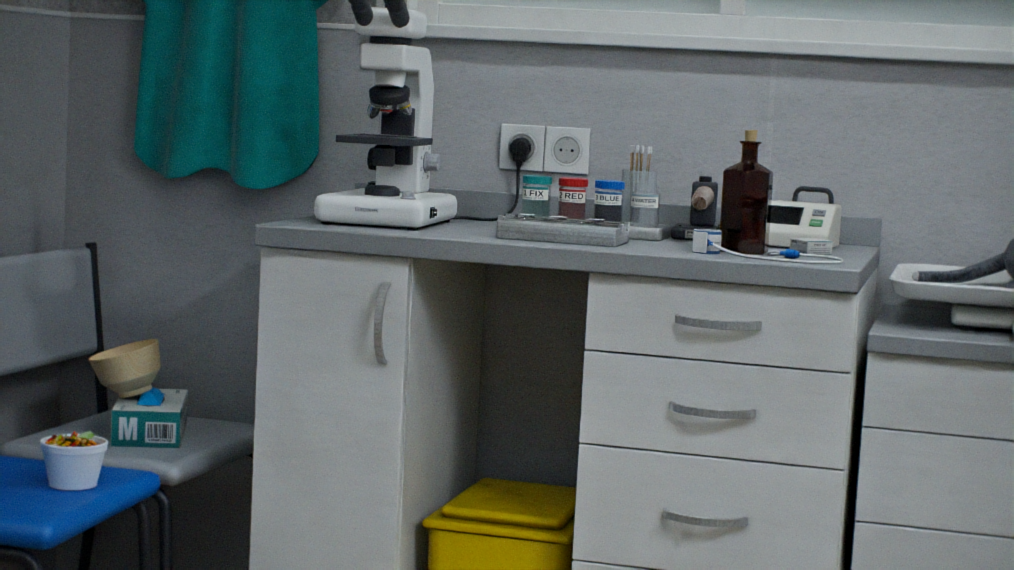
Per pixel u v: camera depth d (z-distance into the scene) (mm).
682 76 3235
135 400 3279
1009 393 2731
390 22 2989
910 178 3148
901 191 3154
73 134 3560
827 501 2764
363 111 3398
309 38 3379
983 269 3053
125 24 3509
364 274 2926
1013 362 2706
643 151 3190
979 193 3120
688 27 3280
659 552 2841
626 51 3258
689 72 3231
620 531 2854
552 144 3299
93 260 3518
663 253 2804
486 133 3340
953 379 2751
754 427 2783
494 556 2986
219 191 3490
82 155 3559
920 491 2779
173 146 3441
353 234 2902
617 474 2847
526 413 3369
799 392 2760
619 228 2880
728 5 3260
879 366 2778
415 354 2975
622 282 2816
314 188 3438
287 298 2965
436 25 3321
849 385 2739
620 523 2853
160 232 3530
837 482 2757
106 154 3545
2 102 3321
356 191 3136
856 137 3165
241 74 3381
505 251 2838
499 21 3371
